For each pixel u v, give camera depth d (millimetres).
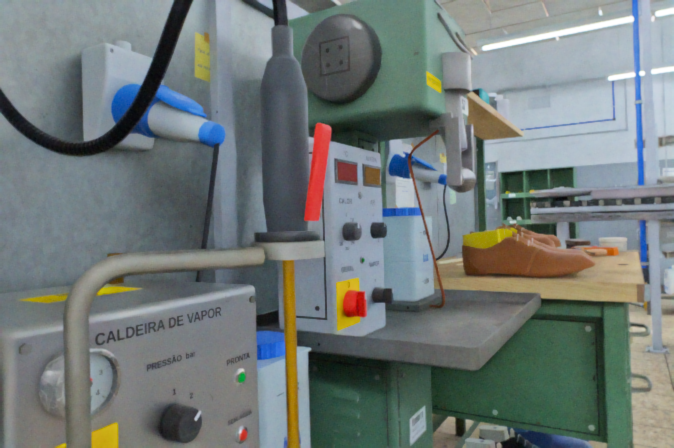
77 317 291
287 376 365
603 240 1892
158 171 773
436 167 1768
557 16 6704
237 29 941
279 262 757
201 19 861
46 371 341
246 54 961
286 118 353
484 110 1612
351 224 731
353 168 765
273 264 1014
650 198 3629
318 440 900
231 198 886
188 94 831
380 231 802
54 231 631
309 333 719
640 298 982
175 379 442
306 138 365
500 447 1492
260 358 595
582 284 1034
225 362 496
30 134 376
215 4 868
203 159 855
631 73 6545
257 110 984
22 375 332
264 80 361
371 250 815
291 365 365
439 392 1262
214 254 329
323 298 718
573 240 1916
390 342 656
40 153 619
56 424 350
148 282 589
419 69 772
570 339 1111
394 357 653
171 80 800
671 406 2593
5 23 588
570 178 7455
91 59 637
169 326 437
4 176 582
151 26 770
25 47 607
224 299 497
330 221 713
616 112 7193
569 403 1113
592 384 1090
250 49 971
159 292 492
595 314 1052
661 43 6900
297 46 883
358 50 789
